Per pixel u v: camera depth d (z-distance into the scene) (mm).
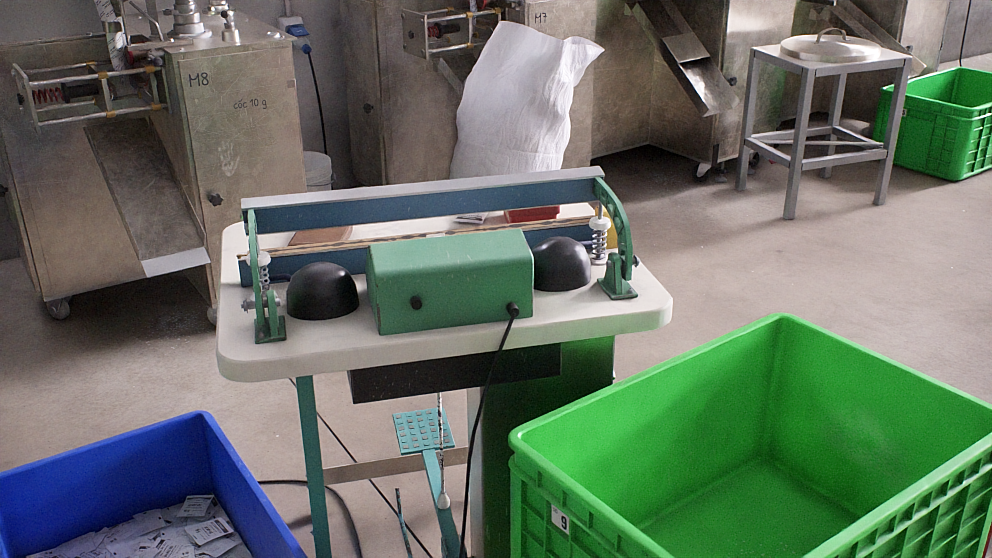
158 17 2845
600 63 3762
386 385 1394
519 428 1333
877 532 1171
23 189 2664
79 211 2766
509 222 1671
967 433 1407
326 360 1324
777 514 1606
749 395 1651
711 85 3628
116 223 2836
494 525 1581
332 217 1478
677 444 1569
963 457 1268
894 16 4081
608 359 1492
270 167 2677
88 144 2712
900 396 1482
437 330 1370
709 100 3580
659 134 4014
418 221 1737
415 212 1509
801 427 1661
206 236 2653
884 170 3628
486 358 1415
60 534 1837
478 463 1545
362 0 3267
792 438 1685
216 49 2479
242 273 1491
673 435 1553
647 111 4011
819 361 1590
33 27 2521
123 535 1848
